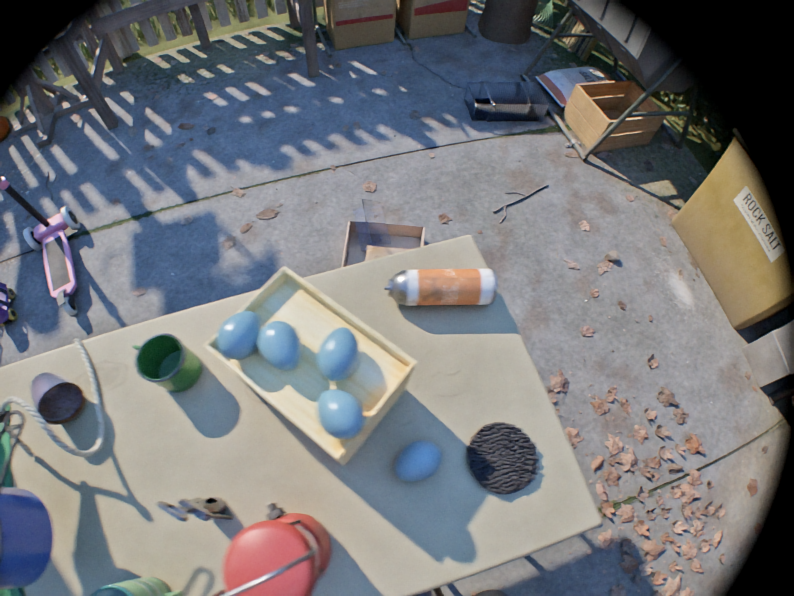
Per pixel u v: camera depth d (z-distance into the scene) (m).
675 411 1.344
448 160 1.801
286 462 0.633
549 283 1.552
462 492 0.609
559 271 1.571
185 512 0.483
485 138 1.852
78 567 0.576
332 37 2.111
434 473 0.621
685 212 1.550
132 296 1.584
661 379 1.395
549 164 1.785
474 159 1.801
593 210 1.683
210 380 0.686
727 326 1.465
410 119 1.910
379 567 0.574
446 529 0.590
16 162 1.948
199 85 2.080
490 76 2.038
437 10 2.031
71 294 1.540
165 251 1.659
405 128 1.886
